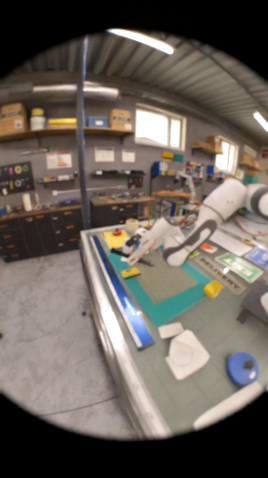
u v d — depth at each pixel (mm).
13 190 2230
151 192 3625
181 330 478
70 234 2489
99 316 649
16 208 2287
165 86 2317
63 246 2521
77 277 1978
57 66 1416
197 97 2591
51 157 2331
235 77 1430
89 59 1413
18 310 1322
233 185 389
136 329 481
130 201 2762
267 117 2407
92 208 2789
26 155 2097
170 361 365
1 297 1433
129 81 2165
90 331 1240
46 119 1963
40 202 2592
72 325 1279
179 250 504
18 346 940
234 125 3830
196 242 475
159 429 181
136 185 3349
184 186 4006
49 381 735
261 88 1453
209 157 3954
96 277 768
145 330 476
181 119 3186
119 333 476
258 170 5400
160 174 3172
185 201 4270
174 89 2396
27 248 2218
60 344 1067
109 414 577
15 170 2074
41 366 834
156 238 590
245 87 1627
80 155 1132
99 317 644
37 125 1741
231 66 1219
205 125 3383
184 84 2122
